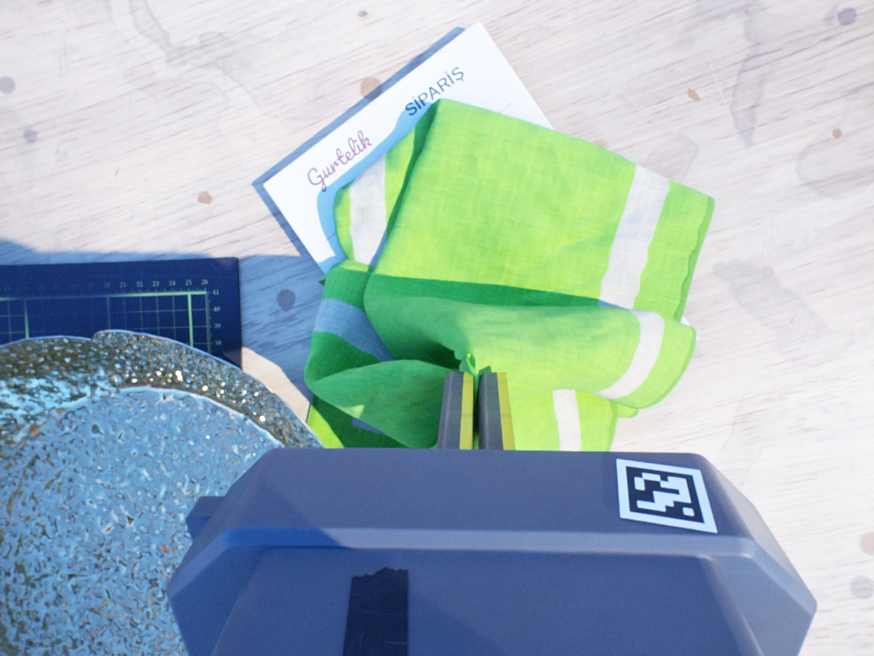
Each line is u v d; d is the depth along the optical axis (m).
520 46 0.300
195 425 0.318
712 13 0.292
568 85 0.299
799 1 0.289
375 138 0.295
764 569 0.091
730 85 0.293
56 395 0.314
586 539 0.091
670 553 0.090
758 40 0.291
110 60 0.317
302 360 0.316
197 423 0.318
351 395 0.229
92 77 0.318
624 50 0.296
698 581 0.086
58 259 0.324
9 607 0.331
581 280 0.285
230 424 0.316
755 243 0.295
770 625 0.097
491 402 0.153
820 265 0.293
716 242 0.297
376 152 0.296
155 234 0.319
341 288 0.279
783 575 0.093
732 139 0.294
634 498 0.098
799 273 0.294
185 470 0.320
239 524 0.094
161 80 0.315
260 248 0.315
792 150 0.292
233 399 0.308
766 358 0.297
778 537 0.301
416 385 0.208
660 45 0.295
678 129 0.296
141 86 0.316
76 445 0.323
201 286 0.316
